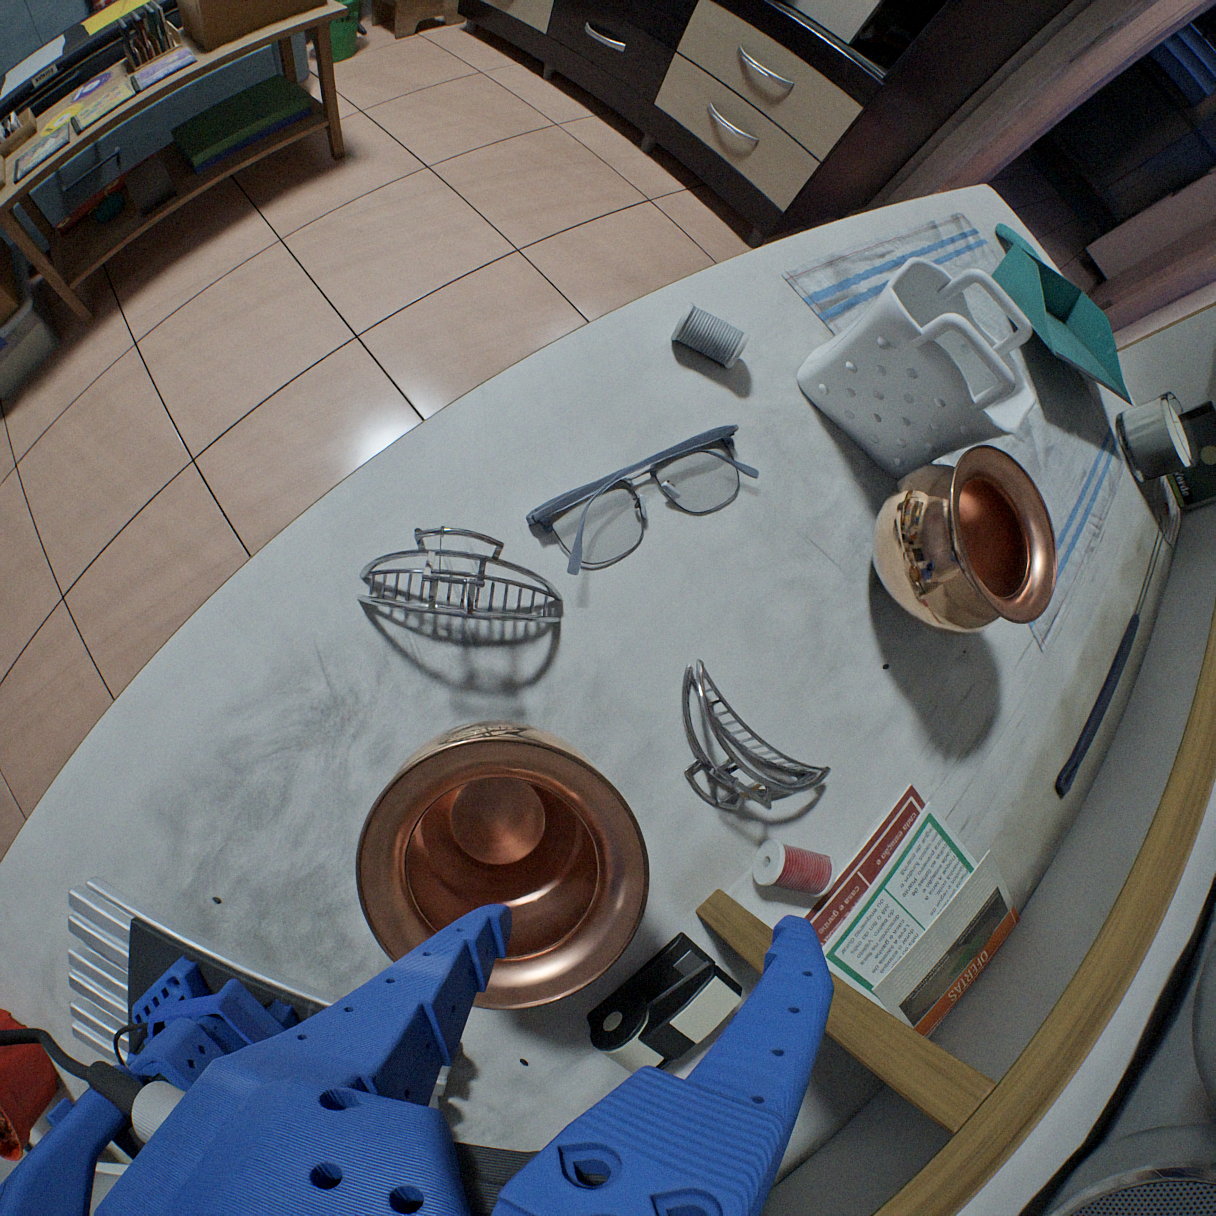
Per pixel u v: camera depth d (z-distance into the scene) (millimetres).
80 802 195
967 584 268
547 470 291
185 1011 128
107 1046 154
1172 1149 53
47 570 694
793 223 1144
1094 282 2021
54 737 681
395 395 956
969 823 362
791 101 775
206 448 833
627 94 999
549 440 293
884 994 323
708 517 316
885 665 343
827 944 313
